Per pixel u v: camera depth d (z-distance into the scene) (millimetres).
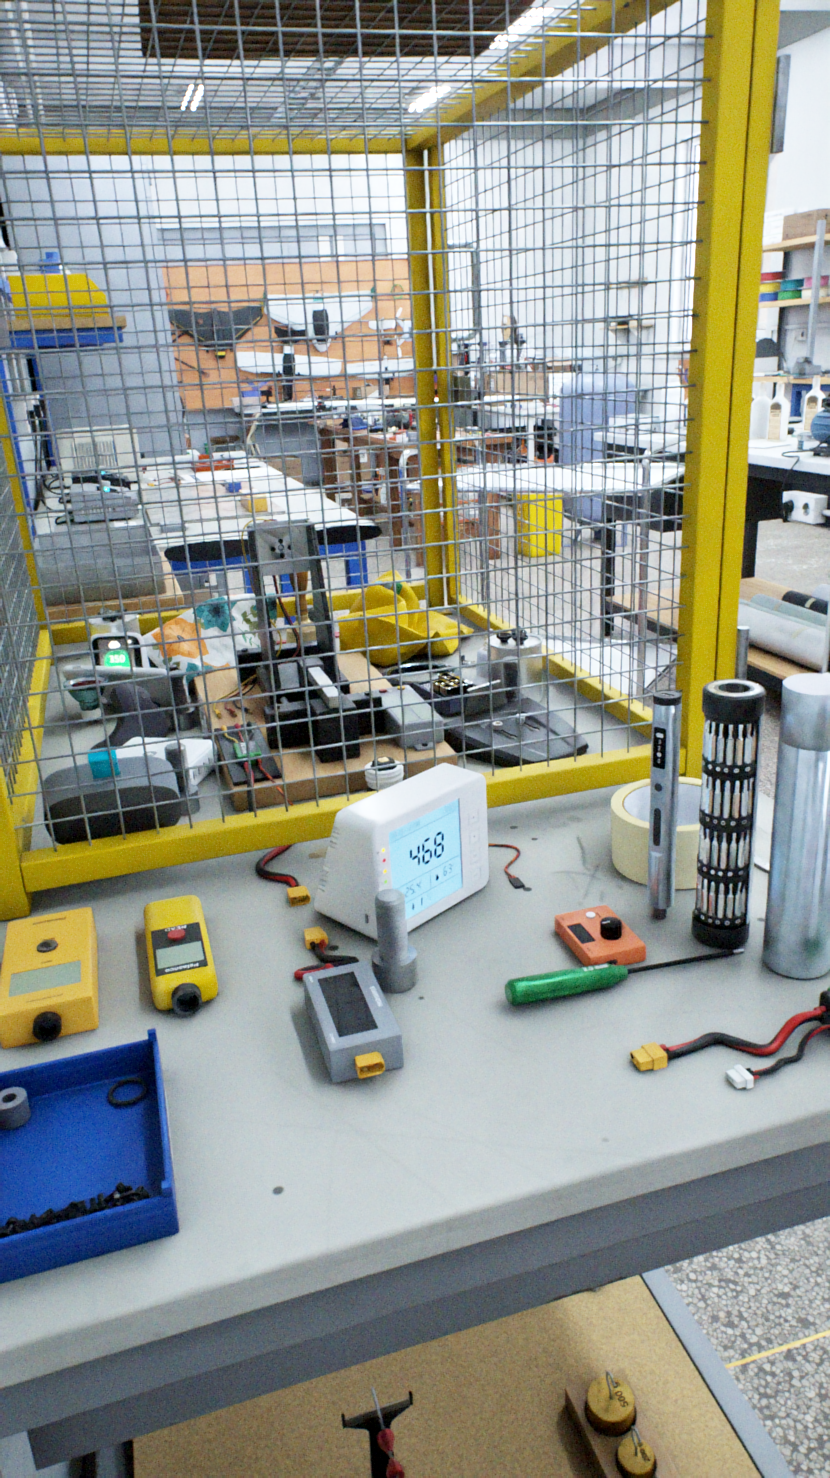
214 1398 618
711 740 662
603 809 925
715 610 890
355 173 9574
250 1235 502
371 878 710
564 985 654
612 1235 559
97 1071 606
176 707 792
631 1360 1138
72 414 3835
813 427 3125
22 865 787
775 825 650
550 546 6284
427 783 754
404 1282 525
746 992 661
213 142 1341
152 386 712
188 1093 600
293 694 1120
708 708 655
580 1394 1082
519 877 817
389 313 10027
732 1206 579
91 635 1401
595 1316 1189
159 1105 556
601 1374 1125
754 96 757
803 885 645
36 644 1385
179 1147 560
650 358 9511
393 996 677
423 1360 1150
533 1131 556
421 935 744
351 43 952
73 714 1257
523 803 946
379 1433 917
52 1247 486
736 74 747
